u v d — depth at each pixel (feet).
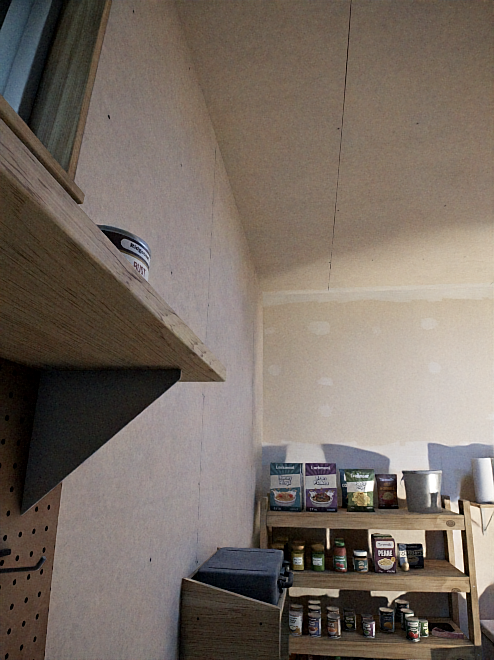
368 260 9.110
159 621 3.063
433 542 8.786
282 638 4.595
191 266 4.299
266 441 10.010
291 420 10.069
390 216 7.443
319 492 8.287
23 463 1.529
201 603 3.556
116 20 2.613
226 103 5.115
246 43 4.324
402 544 8.115
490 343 9.868
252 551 4.648
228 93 4.967
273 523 8.027
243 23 4.106
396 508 8.726
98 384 1.605
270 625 3.421
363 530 9.086
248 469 7.730
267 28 4.154
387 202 7.039
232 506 6.086
